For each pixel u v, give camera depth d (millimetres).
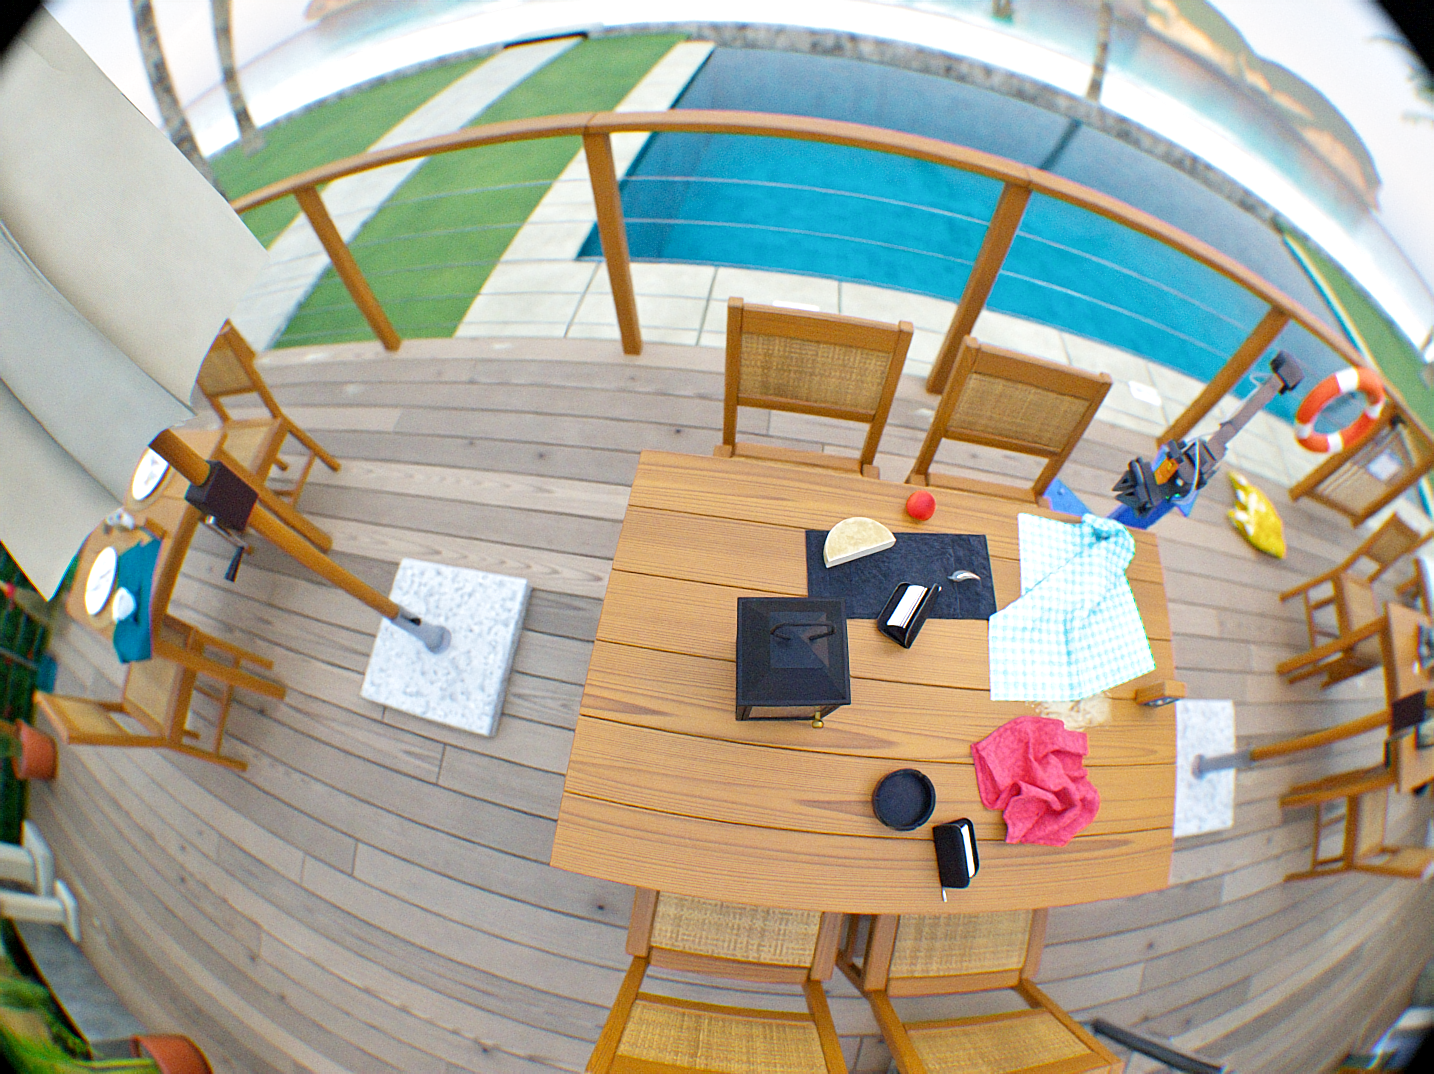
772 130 1188
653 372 2138
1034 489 1380
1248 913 1089
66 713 764
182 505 1084
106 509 430
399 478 1969
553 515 1879
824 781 821
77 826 1199
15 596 1248
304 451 2060
